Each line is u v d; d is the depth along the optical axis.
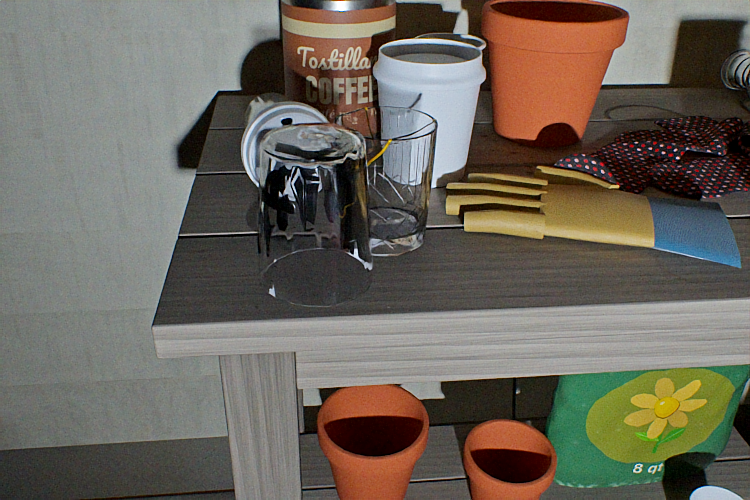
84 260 1.099
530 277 0.551
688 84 1.047
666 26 0.995
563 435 1.013
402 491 1.002
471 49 0.688
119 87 0.967
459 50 0.702
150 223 1.071
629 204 0.612
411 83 0.632
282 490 0.623
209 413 1.280
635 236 0.576
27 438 1.264
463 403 1.329
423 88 0.631
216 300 0.517
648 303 0.522
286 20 0.751
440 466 1.094
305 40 0.739
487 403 1.335
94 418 1.259
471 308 0.513
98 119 0.983
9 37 0.924
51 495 1.348
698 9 0.989
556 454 1.033
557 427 1.019
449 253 0.583
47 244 1.081
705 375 0.963
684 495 1.051
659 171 0.721
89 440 1.280
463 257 0.577
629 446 1.005
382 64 0.655
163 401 1.258
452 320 0.511
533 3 0.832
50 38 0.930
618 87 1.039
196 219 0.630
